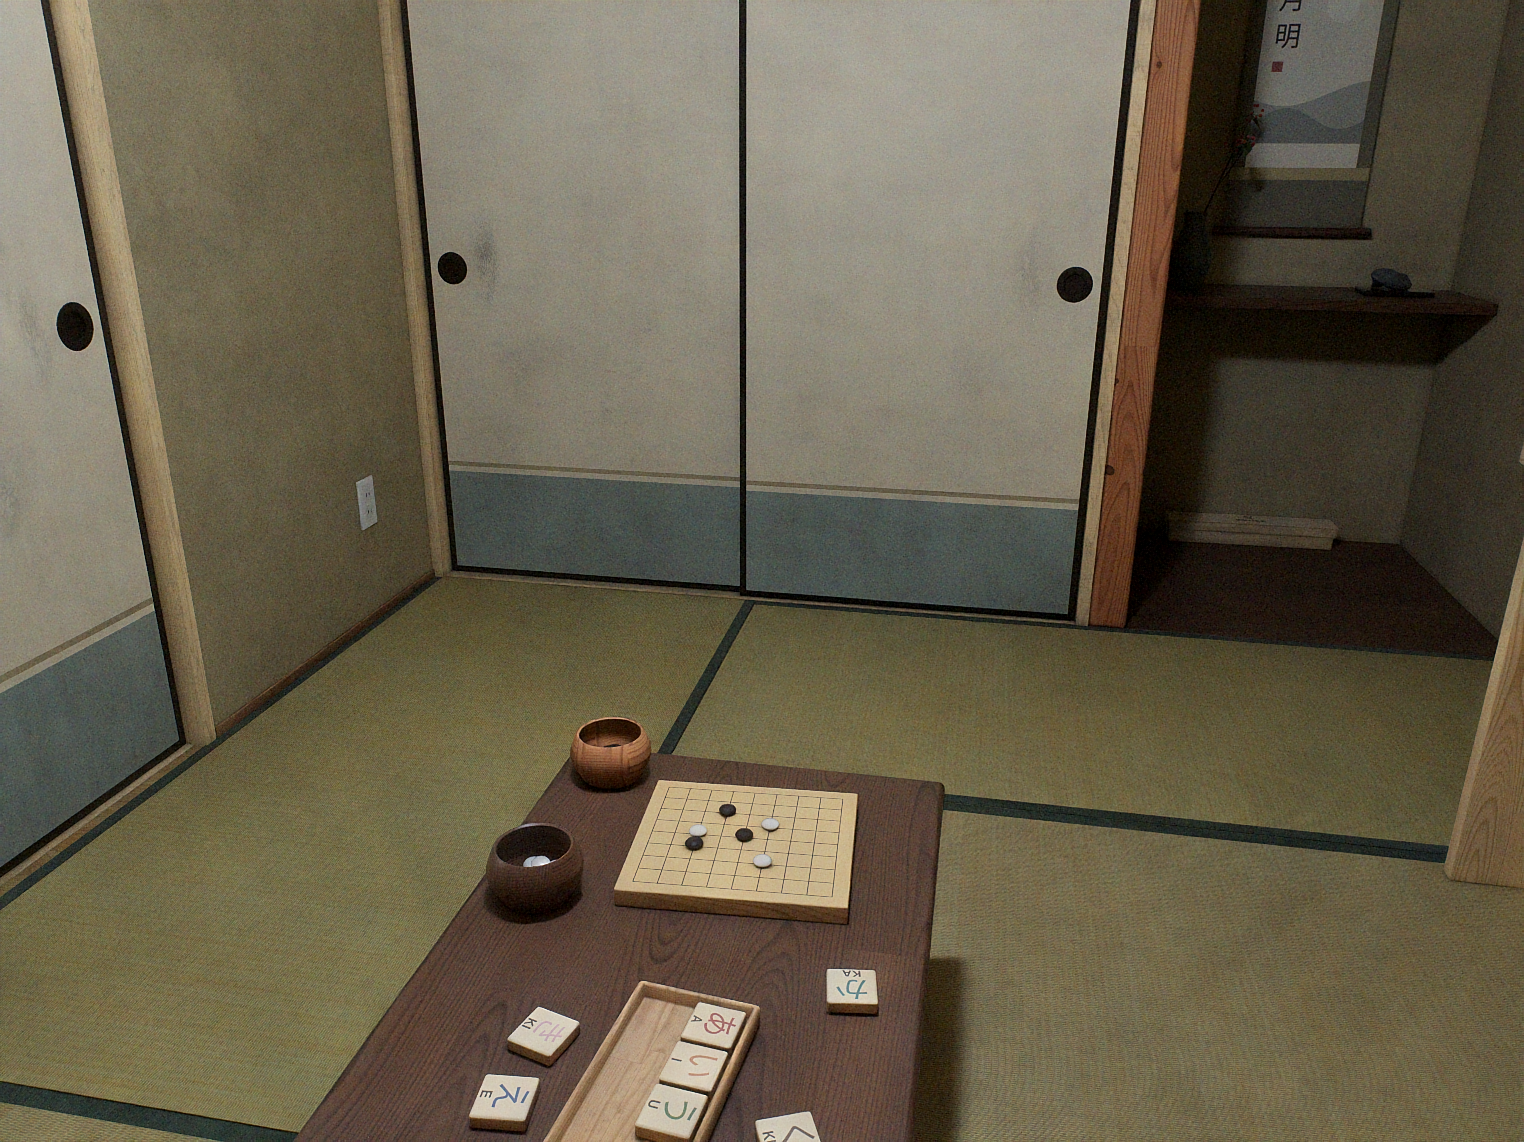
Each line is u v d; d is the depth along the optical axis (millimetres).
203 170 2122
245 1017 1537
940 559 2875
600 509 3037
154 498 2073
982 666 2605
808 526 2913
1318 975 1626
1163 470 3505
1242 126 3143
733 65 2608
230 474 2260
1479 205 3041
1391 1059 1475
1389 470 3379
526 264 2855
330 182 2528
